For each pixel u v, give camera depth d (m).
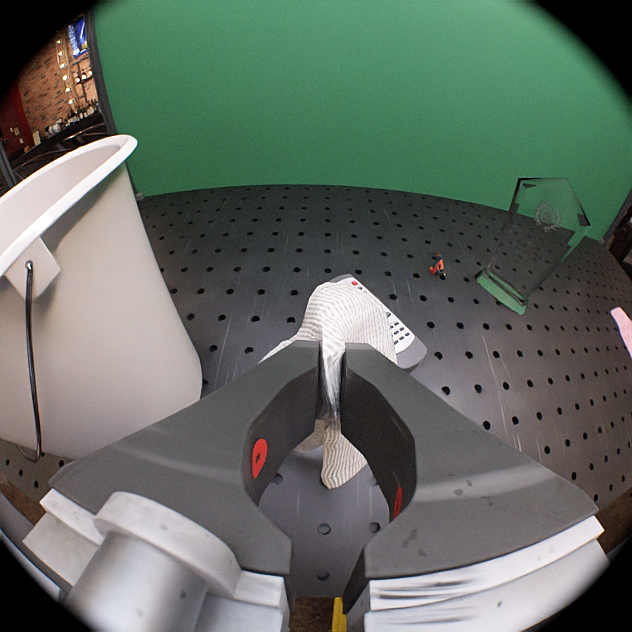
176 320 0.236
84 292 0.103
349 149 0.545
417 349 0.311
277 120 0.490
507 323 0.364
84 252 0.098
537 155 0.463
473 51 0.305
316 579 0.173
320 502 0.224
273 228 0.498
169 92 0.405
